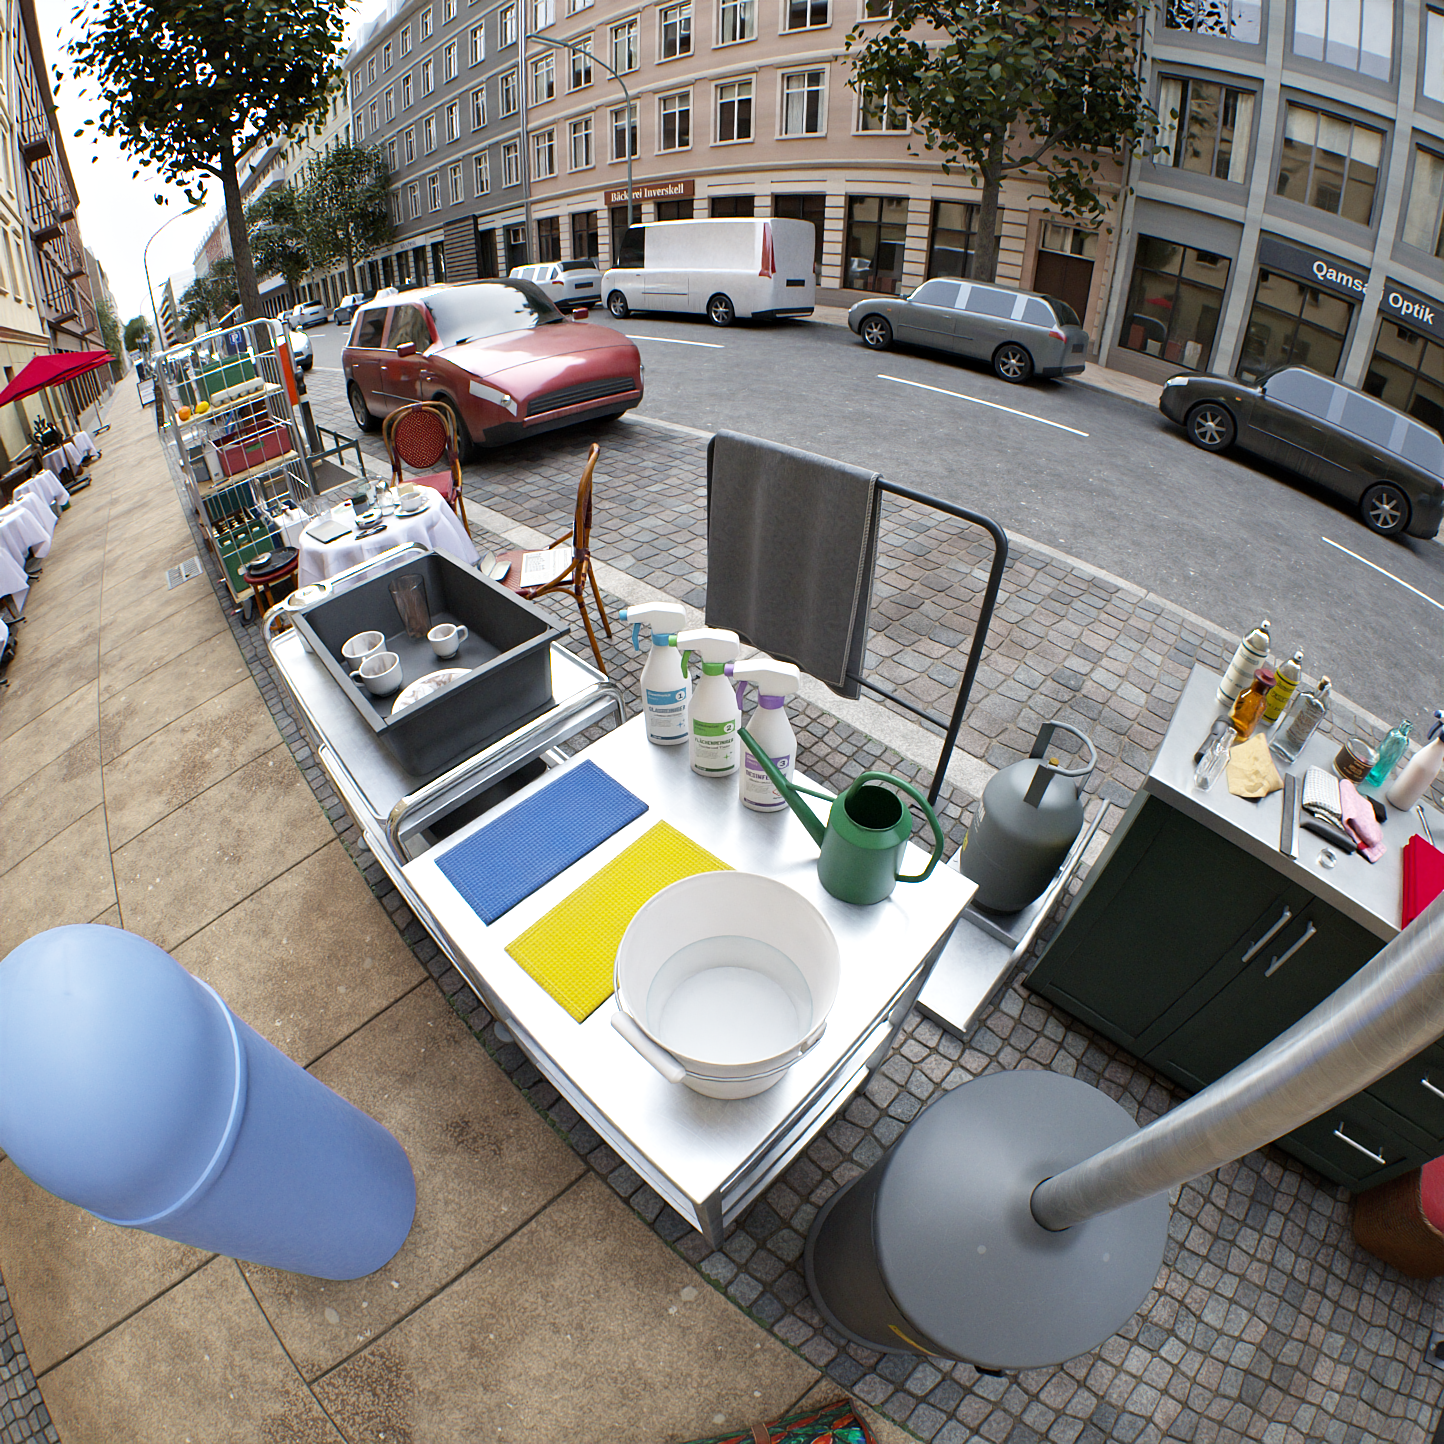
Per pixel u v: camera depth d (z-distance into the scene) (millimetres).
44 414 8602
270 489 4904
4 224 5383
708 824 967
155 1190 538
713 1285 1143
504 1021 1215
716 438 2000
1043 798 1591
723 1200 950
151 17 1427
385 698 1165
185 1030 661
